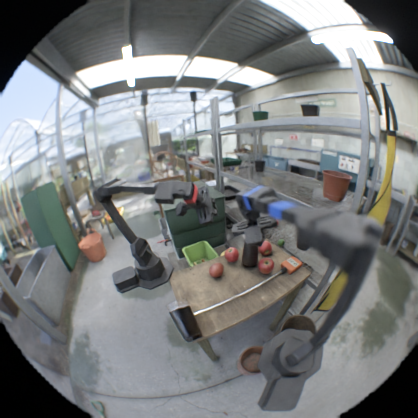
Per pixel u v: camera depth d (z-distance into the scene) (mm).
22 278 474
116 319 921
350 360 332
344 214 171
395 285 643
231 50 1694
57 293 834
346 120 308
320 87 1855
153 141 4074
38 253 956
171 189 446
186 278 607
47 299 615
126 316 976
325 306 504
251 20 800
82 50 582
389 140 218
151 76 2448
